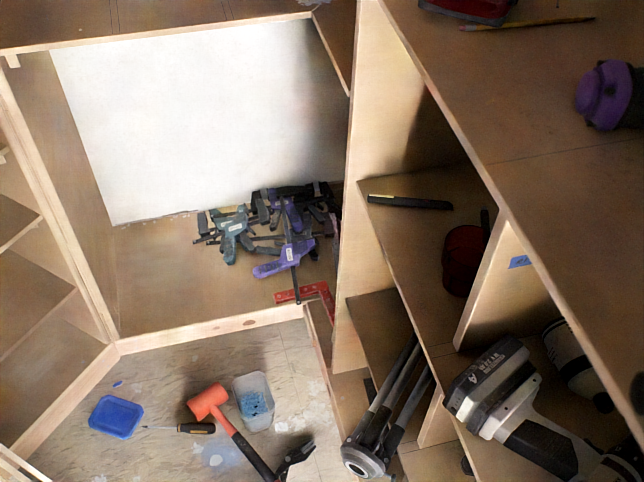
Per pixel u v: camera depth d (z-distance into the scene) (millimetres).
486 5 806
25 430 1597
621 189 609
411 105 1036
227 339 1901
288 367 1846
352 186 1151
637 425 458
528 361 836
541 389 887
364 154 1095
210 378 1818
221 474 1645
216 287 1888
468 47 754
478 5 804
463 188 1133
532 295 845
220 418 1697
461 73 721
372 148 1089
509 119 671
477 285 804
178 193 1998
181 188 1985
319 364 1848
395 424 1217
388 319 1397
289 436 1714
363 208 1207
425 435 1162
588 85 636
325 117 1914
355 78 964
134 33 1096
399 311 1411
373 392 1683
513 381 816
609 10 814
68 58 1555
